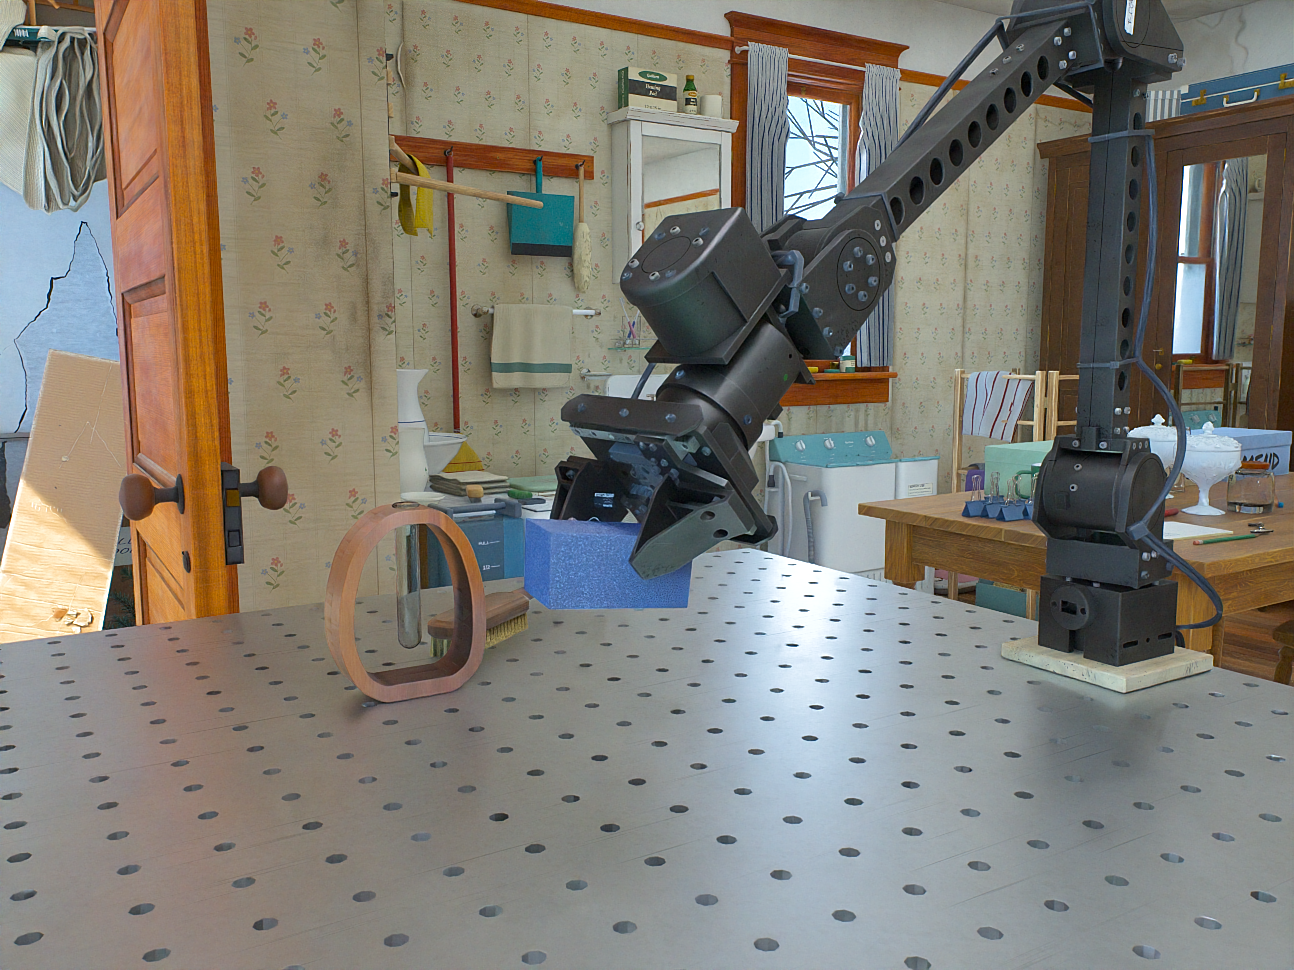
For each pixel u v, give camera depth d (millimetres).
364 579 2060
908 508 2350
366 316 2008
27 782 745
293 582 1989
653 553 550
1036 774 751
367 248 1999
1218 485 2716
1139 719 861
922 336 5041
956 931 551
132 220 1514
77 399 2646
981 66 5064
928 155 718
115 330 3228
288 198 1915
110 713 883
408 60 3615
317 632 1127
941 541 2315
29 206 2689
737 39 4288
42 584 2459
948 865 621
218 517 1242
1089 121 5519
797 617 1182
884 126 4686
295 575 1989
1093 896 587
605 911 571
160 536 1486
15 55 2696
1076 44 833
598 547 557
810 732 832
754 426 604
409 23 3604
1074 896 586
